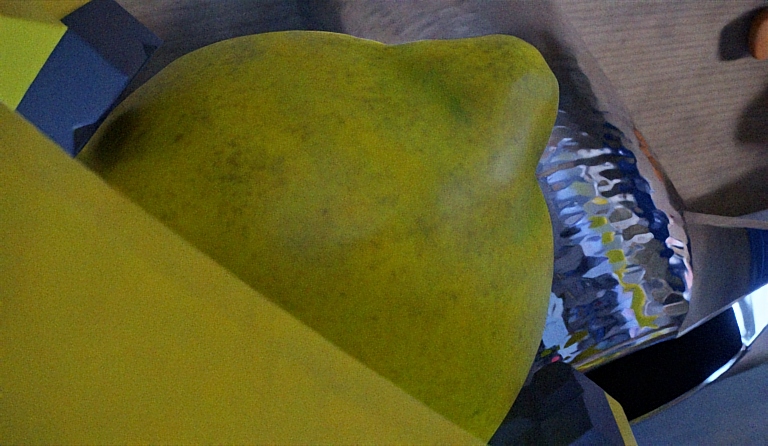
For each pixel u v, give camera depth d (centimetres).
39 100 6.6
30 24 5.7
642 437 53.5
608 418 10.0
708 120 51.6
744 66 46.9
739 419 54.0
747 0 41.1
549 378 10.6
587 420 9.4
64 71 6.5
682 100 48.6
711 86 48.0
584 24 40.0
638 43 42.4
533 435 10.1
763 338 60.2
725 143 55.0
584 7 38.9
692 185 59.4
